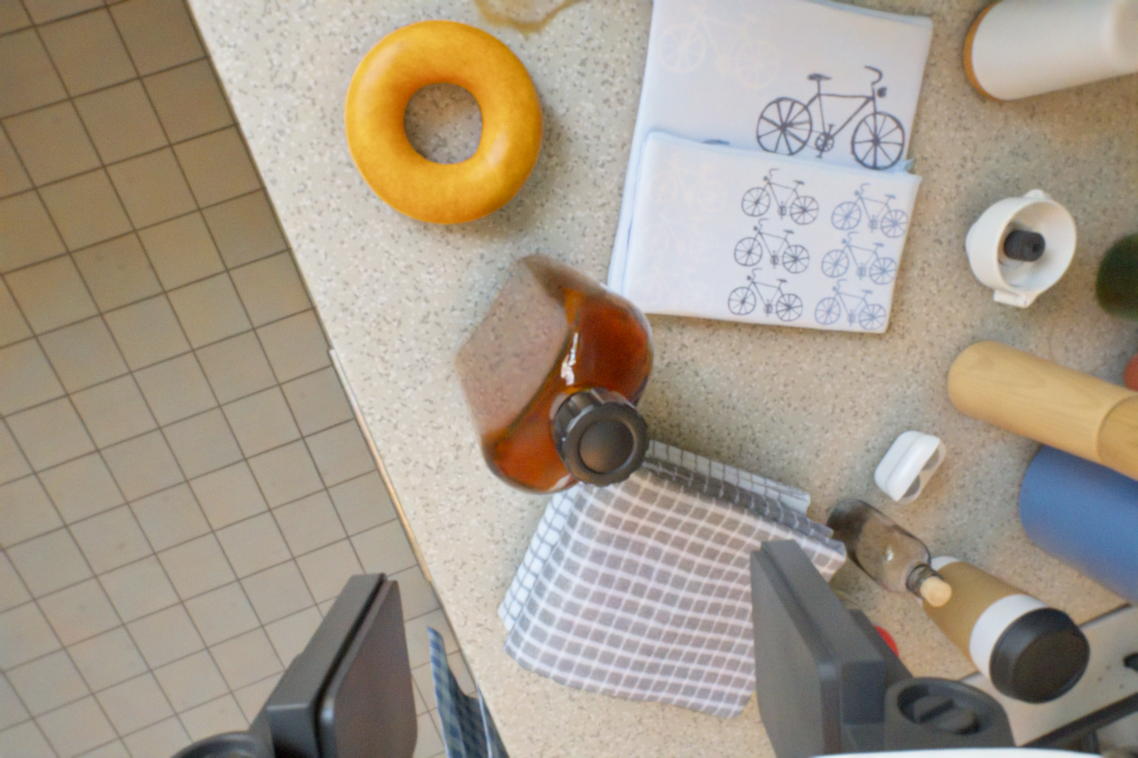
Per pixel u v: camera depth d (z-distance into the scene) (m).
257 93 0.413
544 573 0.460
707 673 0.493
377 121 0.400
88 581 1.349
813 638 0.098
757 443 0.531
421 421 0.477
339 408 1.371
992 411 0.514
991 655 0.497
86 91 1.171
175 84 1.194
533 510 0.507
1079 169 0.534
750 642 0.496
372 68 0.395
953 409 0.559
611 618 0.460
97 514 1.327
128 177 1.211
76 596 1.351
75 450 1.292
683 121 0.456
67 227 1.210
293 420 1.358
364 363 0.461
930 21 0.475
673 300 0.473
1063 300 0.557
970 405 0.533
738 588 0.483
